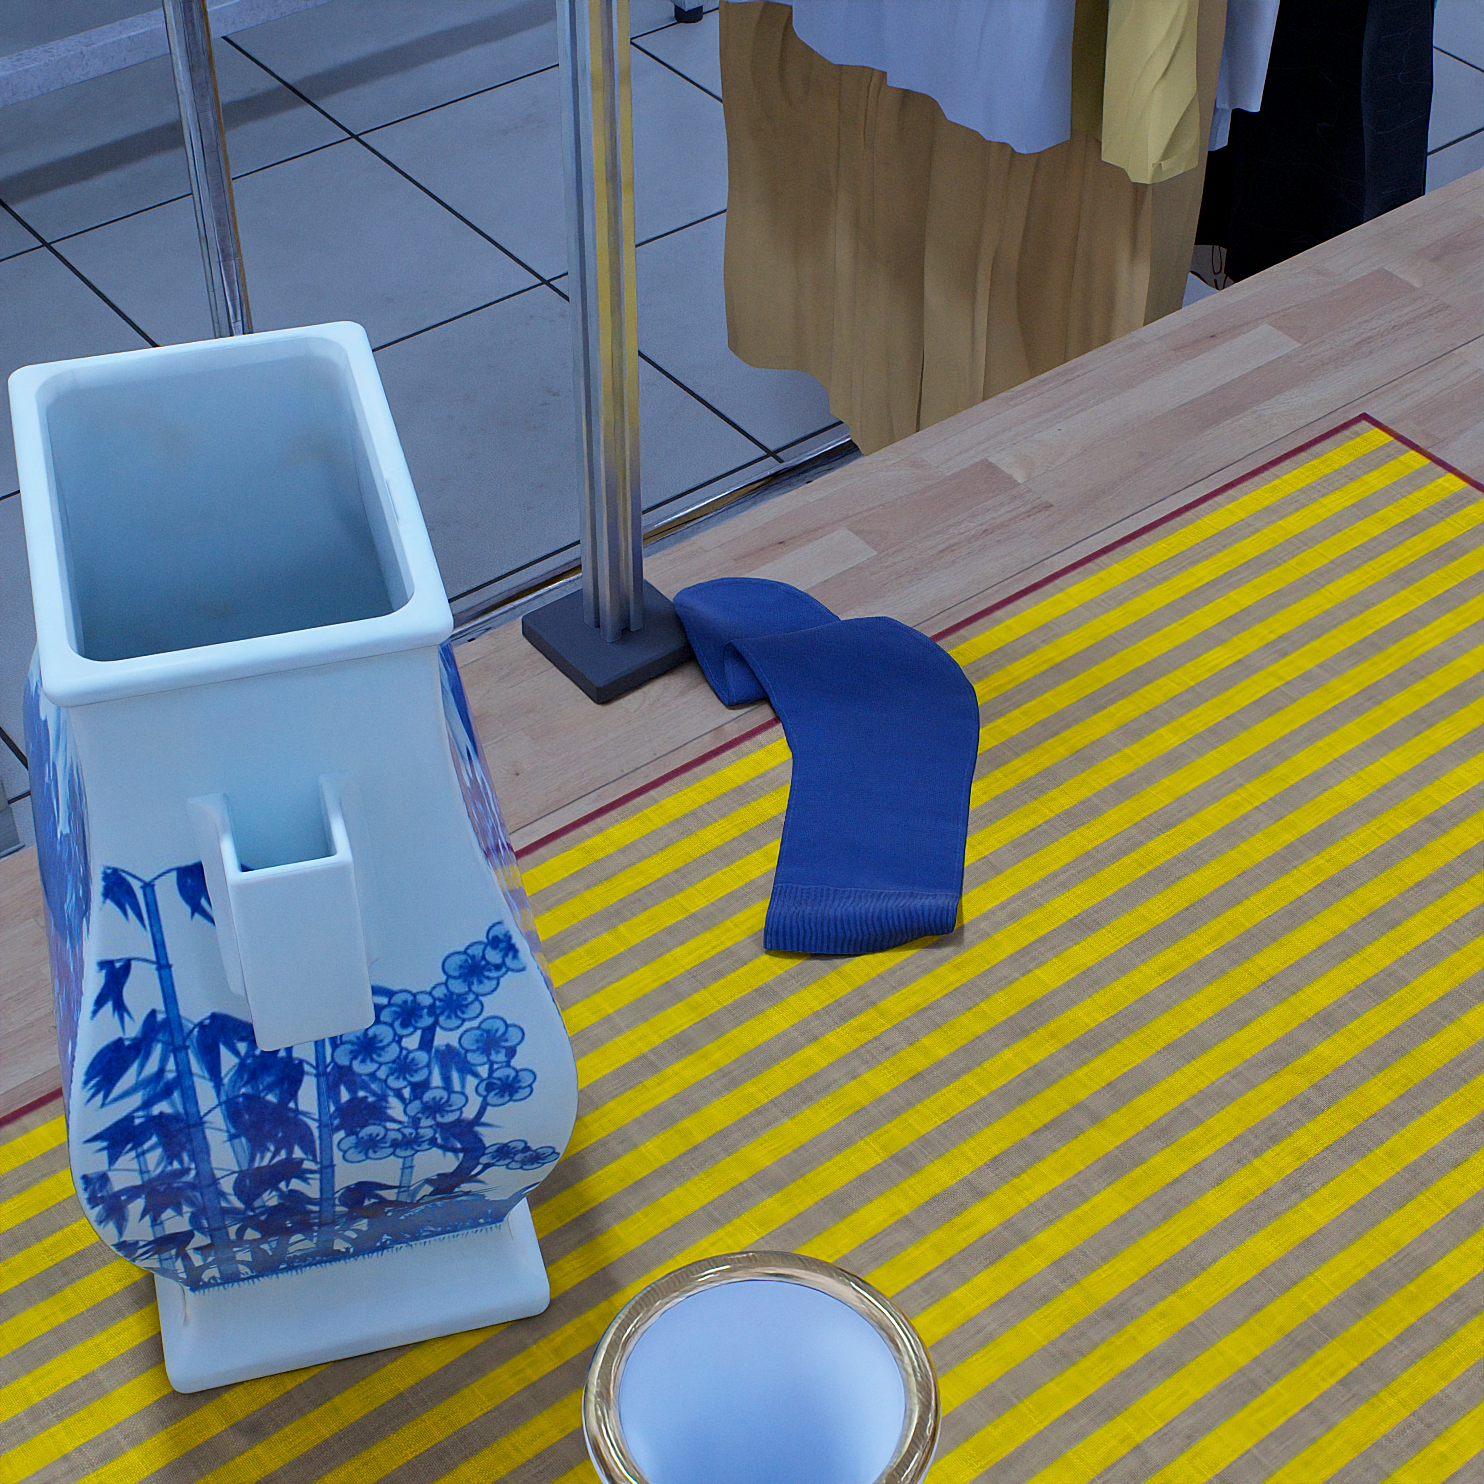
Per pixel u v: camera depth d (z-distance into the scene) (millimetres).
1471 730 1098
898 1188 916
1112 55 1689
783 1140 931
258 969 693
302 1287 843
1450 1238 901
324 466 809
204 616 854
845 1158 925
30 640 2362
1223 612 1155
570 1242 897
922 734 1090
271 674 677
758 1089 949
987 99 1718
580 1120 937
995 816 1057
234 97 3115
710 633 1124
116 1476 828
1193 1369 861
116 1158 743
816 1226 903
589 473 1071
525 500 2523
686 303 2786
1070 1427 844
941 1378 857
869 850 1038
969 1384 856
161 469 793
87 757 681
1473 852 1043
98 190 2952
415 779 715
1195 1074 956
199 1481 827
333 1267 840
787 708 1099
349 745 702
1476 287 1357
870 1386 582
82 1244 895
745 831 1049
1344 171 1893
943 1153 927
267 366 779
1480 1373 860
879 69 1825
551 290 2803
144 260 2842
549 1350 864
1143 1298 882
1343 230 1919
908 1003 981
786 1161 924
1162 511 1212
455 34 3238
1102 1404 850
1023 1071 956
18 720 2281
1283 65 1872
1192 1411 849
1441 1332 872
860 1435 586
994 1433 842
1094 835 1049
